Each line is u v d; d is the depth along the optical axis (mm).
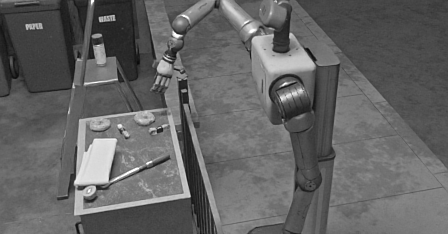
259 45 1995
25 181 3473
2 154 3732
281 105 1758
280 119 1972
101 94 4408
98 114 4145
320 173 1961
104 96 4379
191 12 2212
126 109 4197
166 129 2308
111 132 2310
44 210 3232
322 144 2111
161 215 1979
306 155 1873
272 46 1980
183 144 2869
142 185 2003
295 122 1783
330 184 2227
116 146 2221
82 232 3067
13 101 4350
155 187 1992
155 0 4452
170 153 2169
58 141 3849
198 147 2365
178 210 1984
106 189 1989
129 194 1962
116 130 2322
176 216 1998
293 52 1933
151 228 2004
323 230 2365
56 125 4029
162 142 2236
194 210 2974
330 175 2194
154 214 1969
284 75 1841
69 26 4511
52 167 3591
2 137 3912
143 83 4547
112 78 3030
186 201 1968
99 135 2293
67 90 4481
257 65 2004
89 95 4399
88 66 3166
